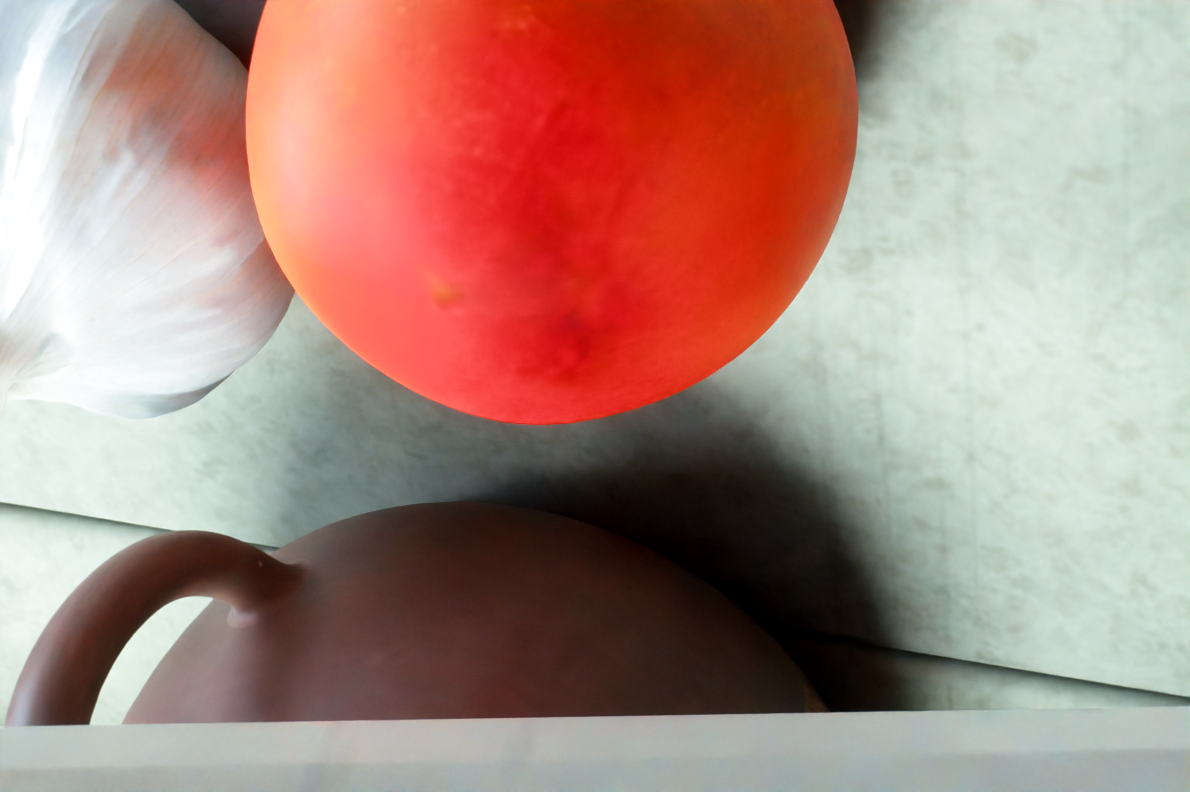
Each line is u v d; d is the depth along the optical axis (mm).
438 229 236
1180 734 88
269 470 343
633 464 320
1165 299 278
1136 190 271
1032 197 276
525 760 87
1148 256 276
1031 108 269
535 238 235
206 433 343
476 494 332
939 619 319
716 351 251
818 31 247
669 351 246
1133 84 263
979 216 280
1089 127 268
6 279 274
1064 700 320
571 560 304
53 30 275
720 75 236
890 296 290
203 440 344
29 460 358
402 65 235
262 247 285
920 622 320
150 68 275
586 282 237
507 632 293
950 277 286
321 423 334
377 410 329
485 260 236
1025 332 287
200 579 296
